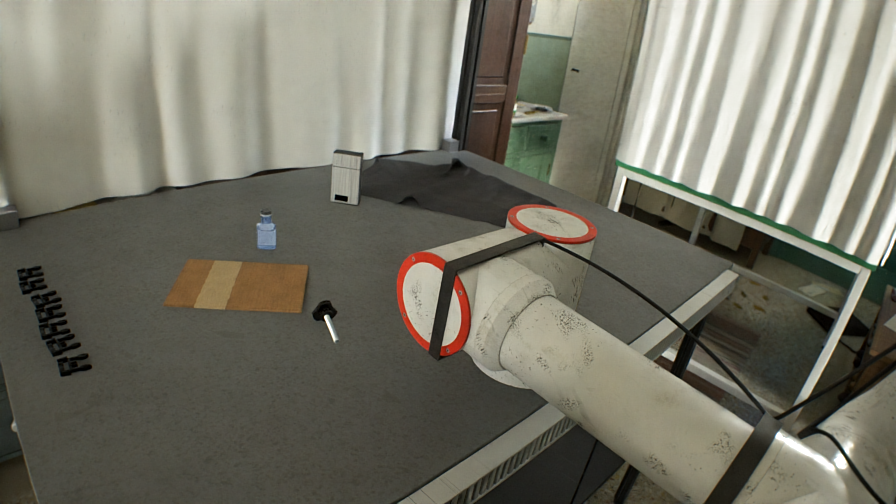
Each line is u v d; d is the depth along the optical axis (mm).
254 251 964
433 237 1118
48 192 971
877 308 3140
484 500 1283
